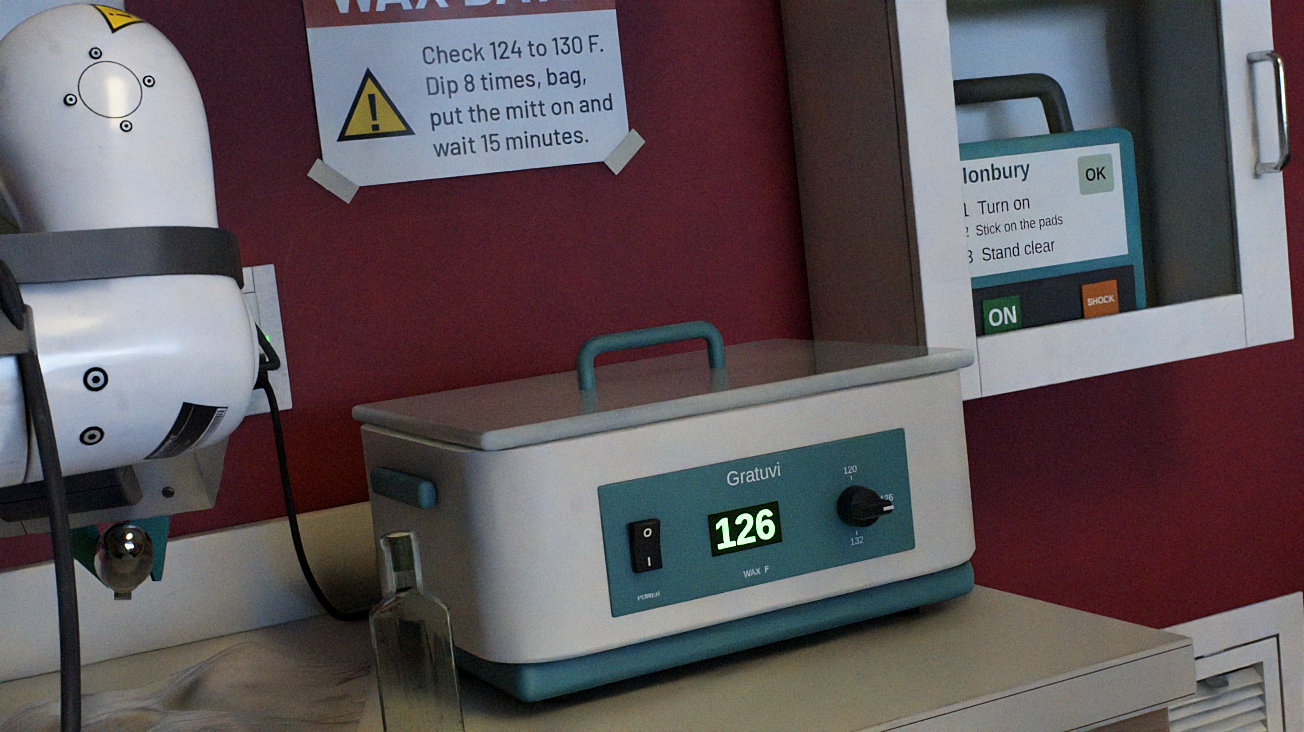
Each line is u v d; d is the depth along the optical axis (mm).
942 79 1461
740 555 1098
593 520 1054
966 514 1185
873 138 1492
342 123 1412
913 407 1154
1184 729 1846
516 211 1486
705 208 1567
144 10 1343
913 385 1153
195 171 626
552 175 1500
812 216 1594
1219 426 1851
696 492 1082
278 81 1391
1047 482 1753
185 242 616
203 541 1357
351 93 1414
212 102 1369
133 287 604
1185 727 1848
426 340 1456
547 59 1489
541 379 1282
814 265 1603
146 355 603
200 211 624
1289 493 1901
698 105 1559
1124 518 1799
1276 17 1862
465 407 1160
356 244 1426
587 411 1071
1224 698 1876
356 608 1414
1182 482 1832
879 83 1473
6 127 614
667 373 1231
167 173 617
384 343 1440
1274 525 1893
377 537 1219
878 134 1485
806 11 1555
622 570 1062
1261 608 1883
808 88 1570
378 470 1164
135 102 616
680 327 1216
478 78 1462
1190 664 1084
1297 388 1899
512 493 1038
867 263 1527
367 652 1270
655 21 1537
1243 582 1877
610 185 1524
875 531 1142
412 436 1138
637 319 1542
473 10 1457
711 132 1566
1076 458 1768
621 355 1536
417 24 1436
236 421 638
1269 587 1894
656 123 1542
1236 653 1871
